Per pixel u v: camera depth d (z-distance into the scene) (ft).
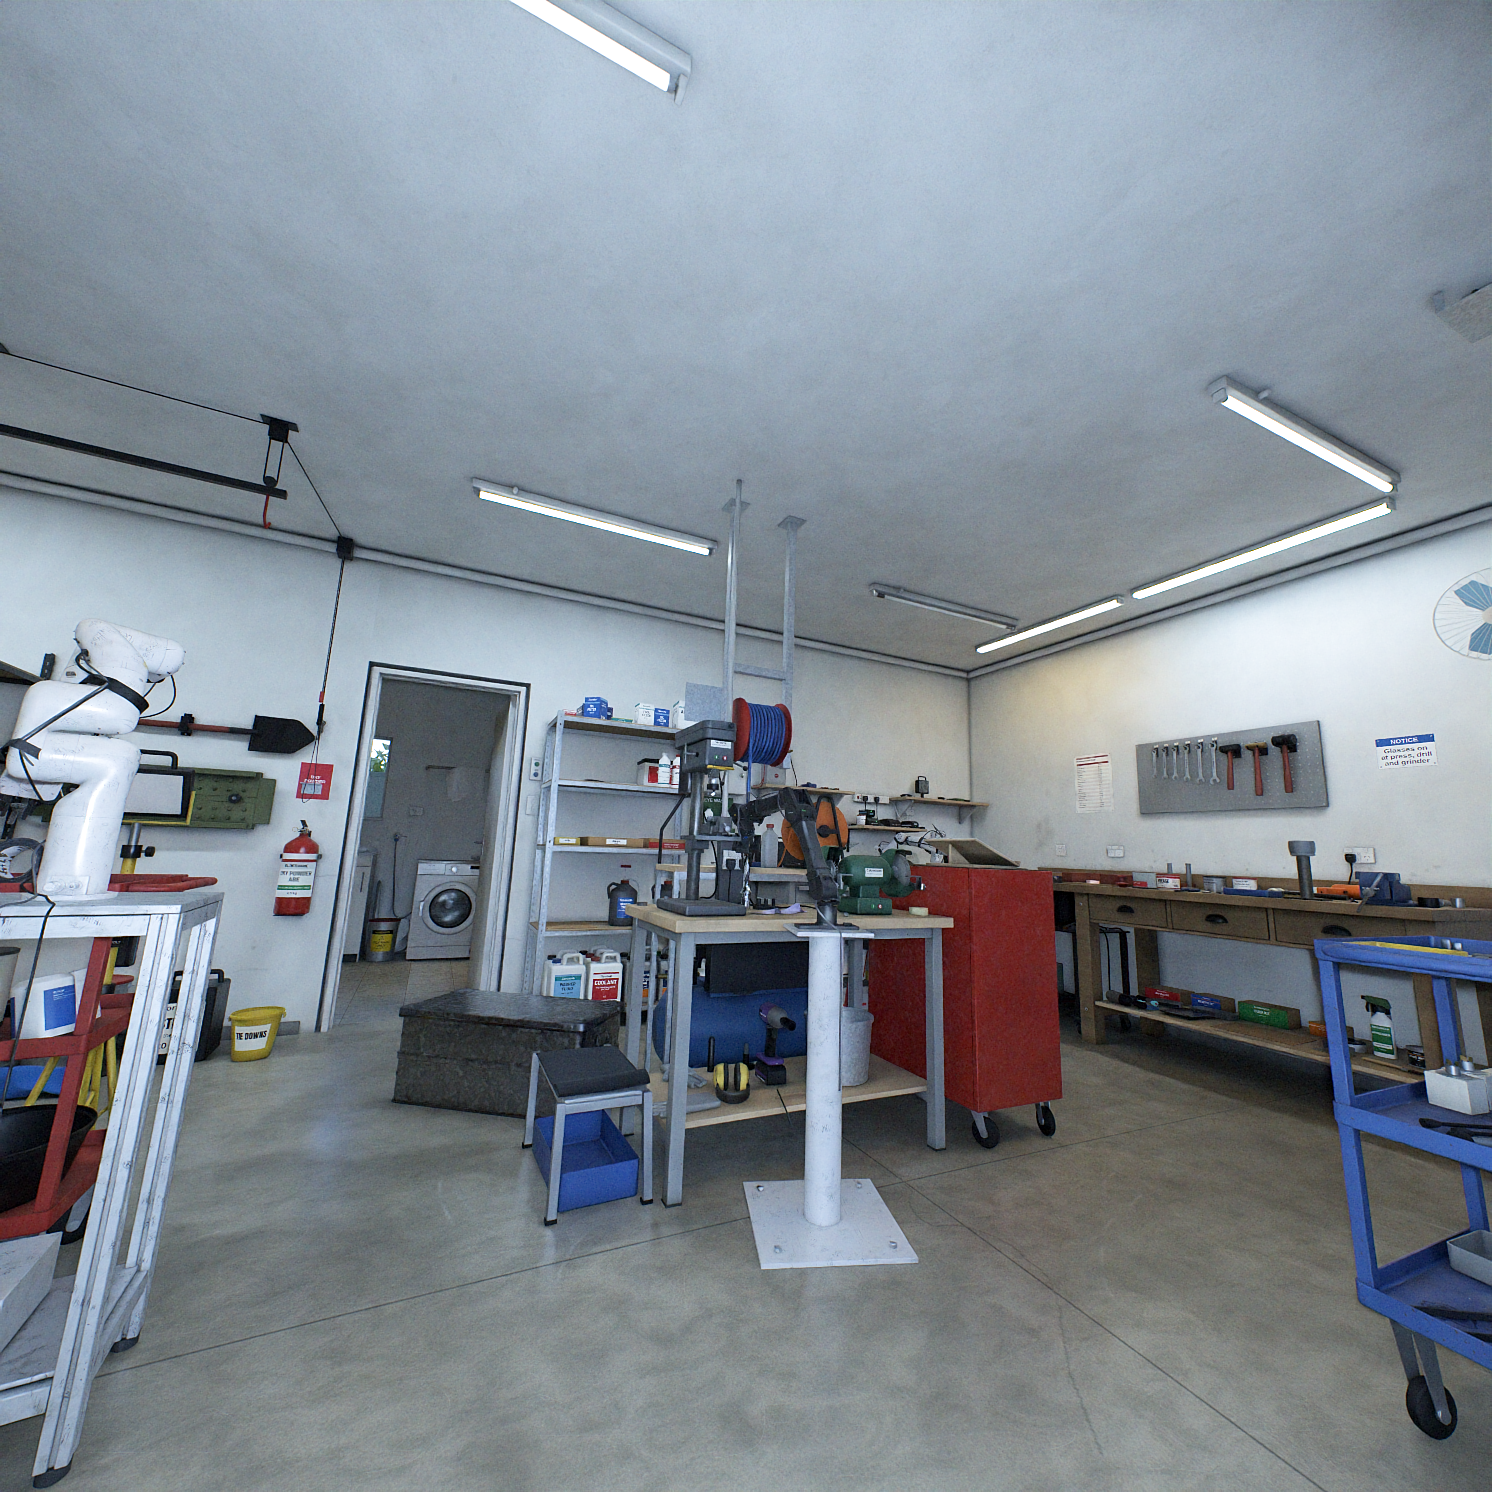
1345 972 10.856
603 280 6.479
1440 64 4.621
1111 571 12.399
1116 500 10.007
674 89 4.744
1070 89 4.788
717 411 8.306
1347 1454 3.904
